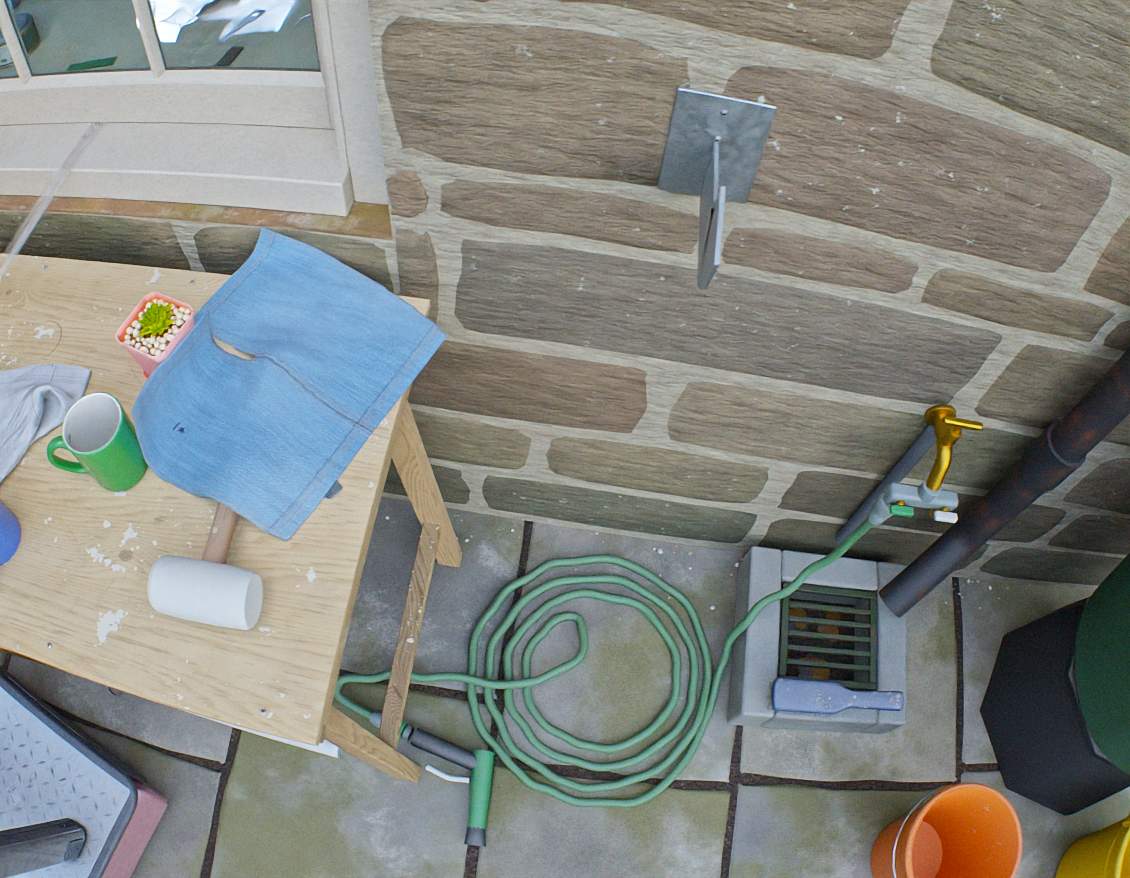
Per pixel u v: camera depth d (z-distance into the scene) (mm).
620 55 721
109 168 967
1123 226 762
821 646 1546
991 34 612
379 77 778
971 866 1218
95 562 787
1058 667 1296
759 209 869
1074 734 1222
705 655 1522
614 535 1659
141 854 1184
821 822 1368
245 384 889
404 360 948
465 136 835
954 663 1549
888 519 1447
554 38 714
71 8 1215
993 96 670
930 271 900
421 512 1389
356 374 934
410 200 926
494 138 834
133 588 777
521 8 691
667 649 1541
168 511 827
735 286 979
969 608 1616
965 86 670
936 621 1597
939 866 1312
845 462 1295
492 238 972
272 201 998
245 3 1197
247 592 735
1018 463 1165
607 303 1042
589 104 778
